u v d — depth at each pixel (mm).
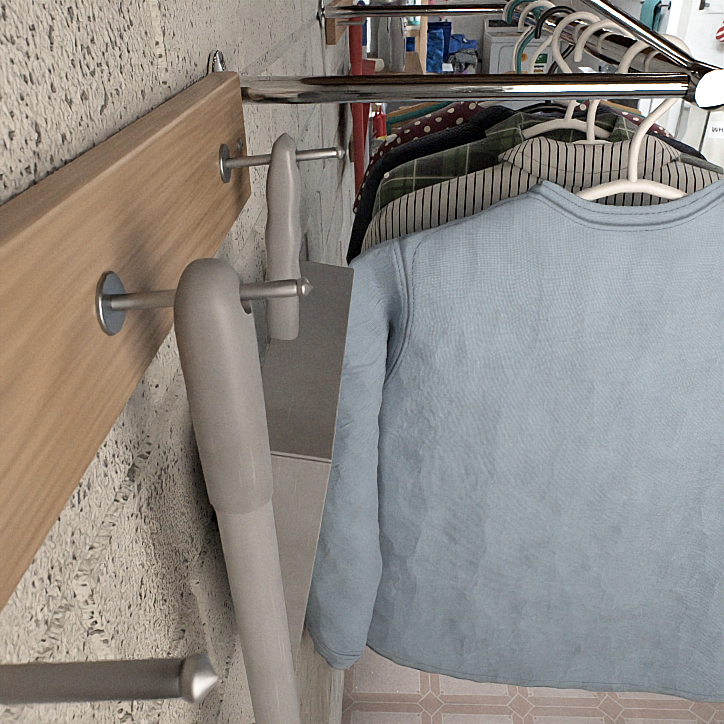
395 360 645
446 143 870
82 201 207
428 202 703
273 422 353
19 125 208
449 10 1082
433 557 768
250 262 557
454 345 613
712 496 702
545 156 673
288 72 758
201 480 414
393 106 3097
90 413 213
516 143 765
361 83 434
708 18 4047
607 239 563
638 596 784
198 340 217
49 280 187
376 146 2192
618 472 684
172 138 292
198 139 331
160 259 277
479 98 437
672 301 582
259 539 269
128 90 294
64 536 238
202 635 413
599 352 612
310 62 970
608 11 411
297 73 836
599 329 600
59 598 234
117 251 233
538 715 1636
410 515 740
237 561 273
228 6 477
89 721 261
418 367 634
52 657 232
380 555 774
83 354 208
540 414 651
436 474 702
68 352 198
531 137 789
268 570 280
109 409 227
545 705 1658
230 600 493
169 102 328
